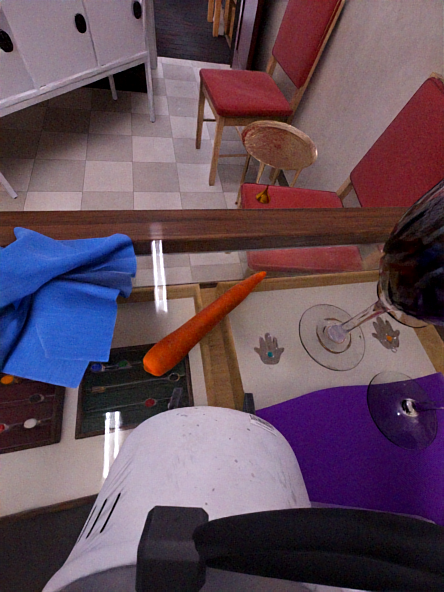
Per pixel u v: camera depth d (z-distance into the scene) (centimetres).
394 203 81.2
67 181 154.4
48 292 23.7
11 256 21.4
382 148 87.6
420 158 73.8
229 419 9.4
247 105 135.0
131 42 148.2
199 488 6.9
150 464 7.7
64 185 152.5
